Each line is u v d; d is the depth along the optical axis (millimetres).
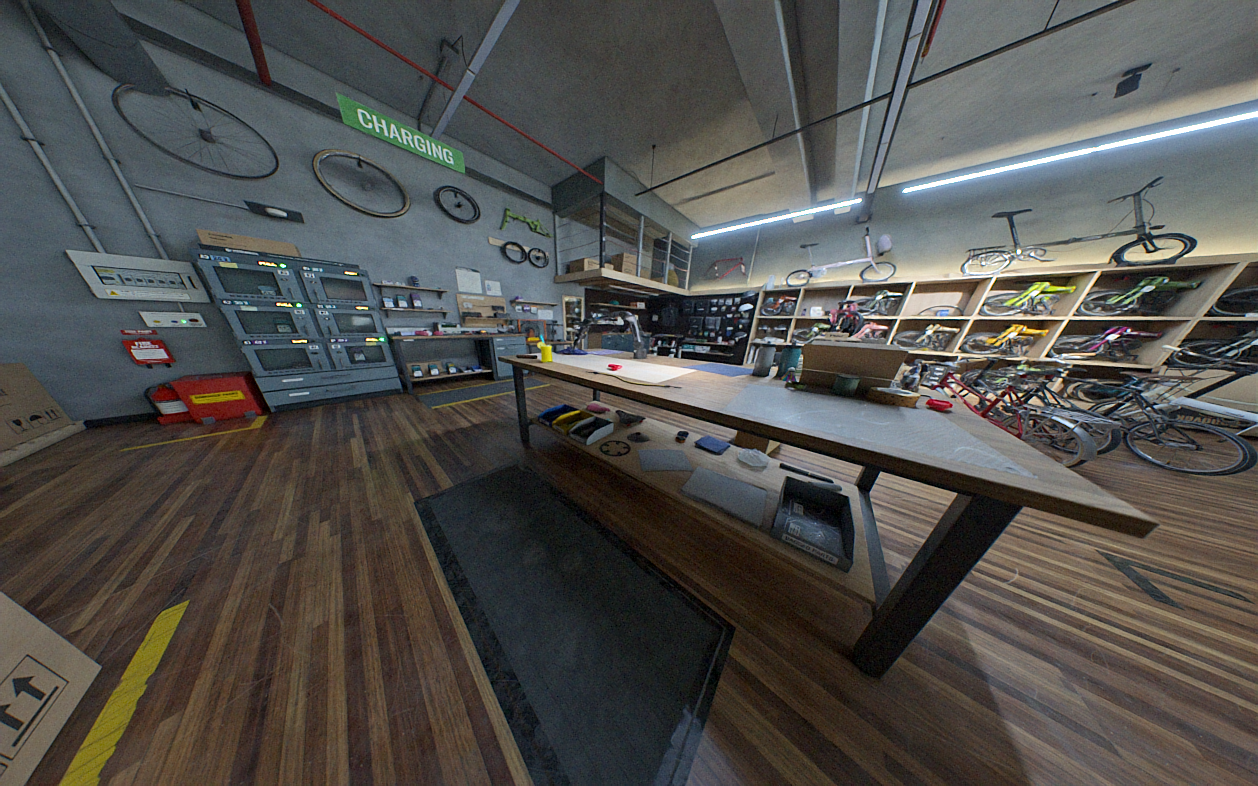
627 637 685
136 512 1068
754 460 1294
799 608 770
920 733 537
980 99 2244
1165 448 1949
